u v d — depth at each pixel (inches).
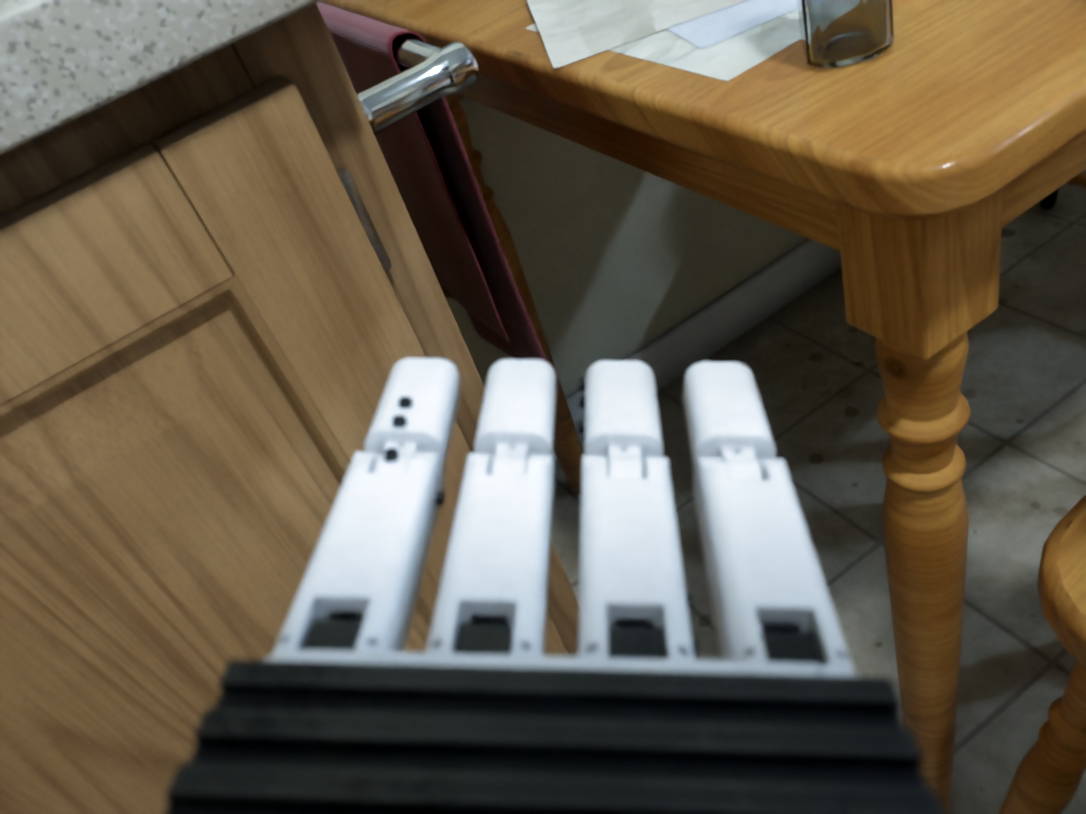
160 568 16.44
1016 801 27.23
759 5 20.84
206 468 16.02
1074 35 15.79
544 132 44.77
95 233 13.33
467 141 38.14
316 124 15.03
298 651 4.17
